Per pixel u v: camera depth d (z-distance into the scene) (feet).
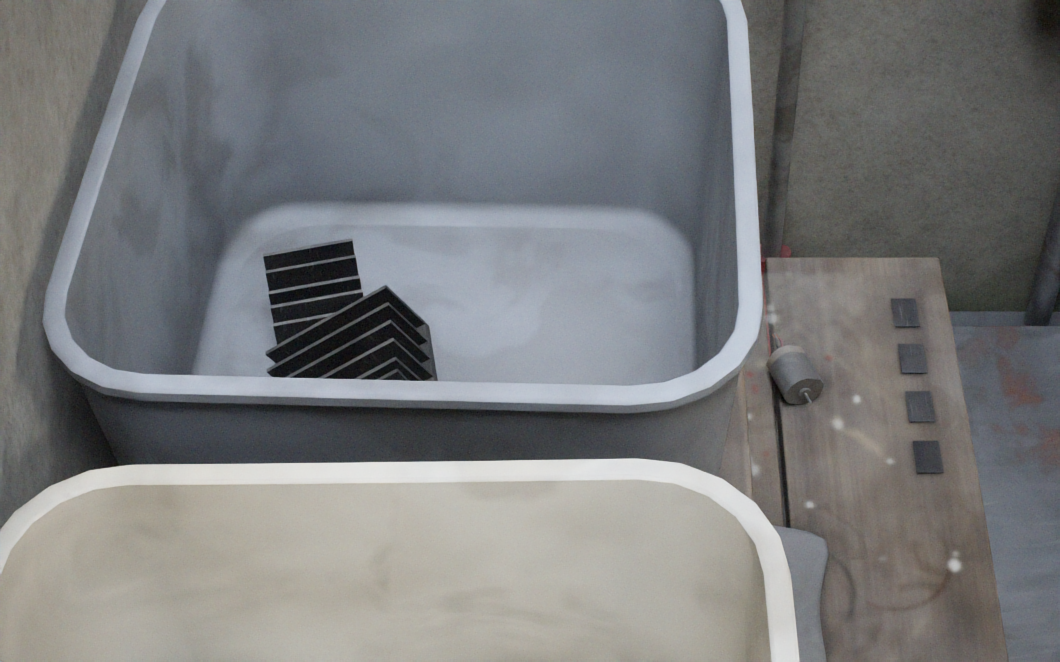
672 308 1.870
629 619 1.430
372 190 1.960
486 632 1.447
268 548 1.367
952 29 6.170
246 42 1.812
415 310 1.882
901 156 6.663
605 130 1.875
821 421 3.946
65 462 1.564
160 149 1.711
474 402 1.355
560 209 1.958
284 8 1.782
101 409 1.444
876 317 4.147
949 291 7.244
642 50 1.791
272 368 1.740
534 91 1.843
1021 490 6.444
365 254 1.941
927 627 3.573
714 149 1.729
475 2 1.763
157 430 1.432
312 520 1.340
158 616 1.435
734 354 1.371
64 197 1.561
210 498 1.323
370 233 1.962
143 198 1.657
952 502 3.781
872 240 7.026
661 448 1.416
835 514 3.774
